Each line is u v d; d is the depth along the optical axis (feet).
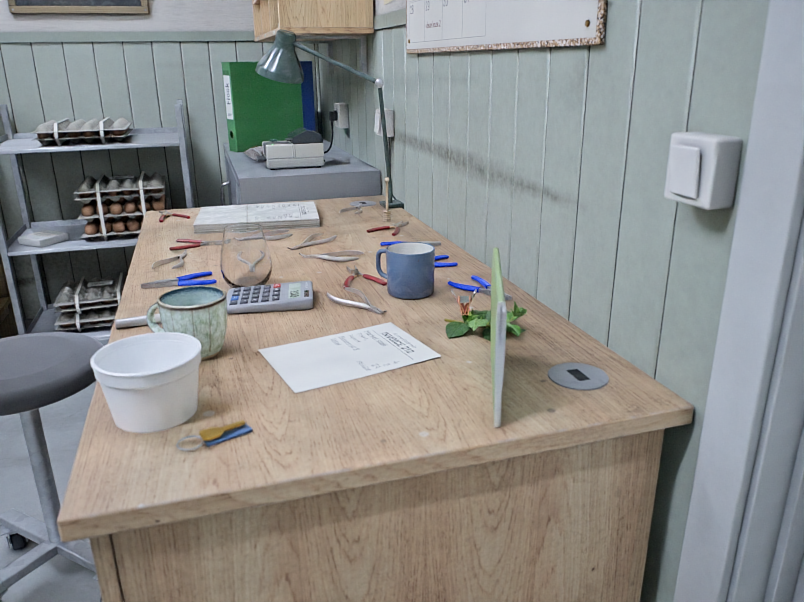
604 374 2.780
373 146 6.856
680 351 2.615
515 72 3.689
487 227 4.292
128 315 3.505
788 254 2.028
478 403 2.569
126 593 2.104
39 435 4.577
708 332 2.453
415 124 5.472
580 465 2.503
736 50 2.180
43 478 4.666
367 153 7.133
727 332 2.288
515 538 2.525
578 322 3.338
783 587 2.470
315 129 8.938
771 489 2.325
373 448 2.277
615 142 2.878
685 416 2.539
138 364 2.597
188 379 2.405
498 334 2.260
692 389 2.571
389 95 6.103
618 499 2.622
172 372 2.322
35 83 8.307
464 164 4.549
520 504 2.477
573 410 2.510
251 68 7.882
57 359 4.358
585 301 3.254
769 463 2.276
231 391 2.682
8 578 4.521
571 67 3.140
